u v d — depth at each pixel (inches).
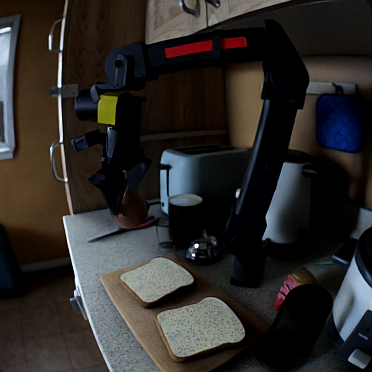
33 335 39.73
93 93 14.44
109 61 13.53
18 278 56.08
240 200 14.55
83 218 27.36
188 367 9.12
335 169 21.85
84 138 15.96
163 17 22.43
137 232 24.54
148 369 9.40
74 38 22.84
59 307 52.03
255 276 15.71
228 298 14.31
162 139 32.28
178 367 9.12
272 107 12.45
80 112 15.06
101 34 24.33
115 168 15.48
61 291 58.58
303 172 17.92
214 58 12.32
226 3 13.88
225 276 17.52
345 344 7.25
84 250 20.77
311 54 20.73
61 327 45.13
